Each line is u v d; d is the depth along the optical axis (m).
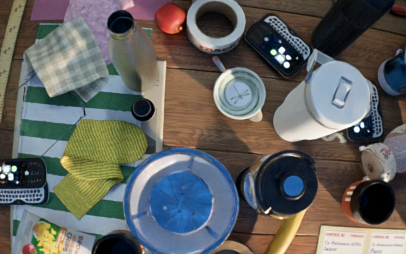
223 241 0.604
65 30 0.690
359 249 0.672
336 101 0.458
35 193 0.668
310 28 0.736
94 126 0.693
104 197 0.680
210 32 0.730
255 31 0.713
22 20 0.729
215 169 0.629
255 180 0.444
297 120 0.540
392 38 0.739
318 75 0.463
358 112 0.457
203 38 0.677
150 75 0.625
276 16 0.727
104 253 0.645
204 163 0.634
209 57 0.722
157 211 0.655
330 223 0.681
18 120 0.699
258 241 0.675
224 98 0.699
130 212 0.612
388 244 0.673
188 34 0.710
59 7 0.733
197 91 0.712
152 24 0.730
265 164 0.445
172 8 0.670
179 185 0.662
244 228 0.678
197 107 0.708
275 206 0.438
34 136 0.694
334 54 0.691
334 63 0.466
